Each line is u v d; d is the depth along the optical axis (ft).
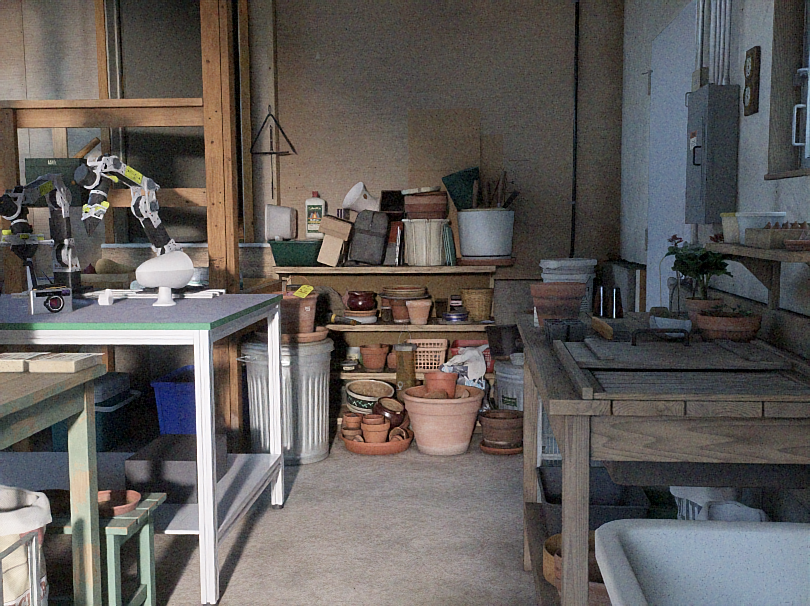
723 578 3.288
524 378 9.939
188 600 9.455
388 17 17.930
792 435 5.253
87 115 14.609
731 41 10.146
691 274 8.456
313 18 18.051
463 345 18.405
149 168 19.515
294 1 18.050
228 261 14.523
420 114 18.031
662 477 5.415
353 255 17.025
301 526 11.661
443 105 18.005
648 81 14.591
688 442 5.306
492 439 15.065
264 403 14.491
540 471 9.898
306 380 14.456
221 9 14.148
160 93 19.584
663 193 13.565
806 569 3.263
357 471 14.154
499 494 12.926
